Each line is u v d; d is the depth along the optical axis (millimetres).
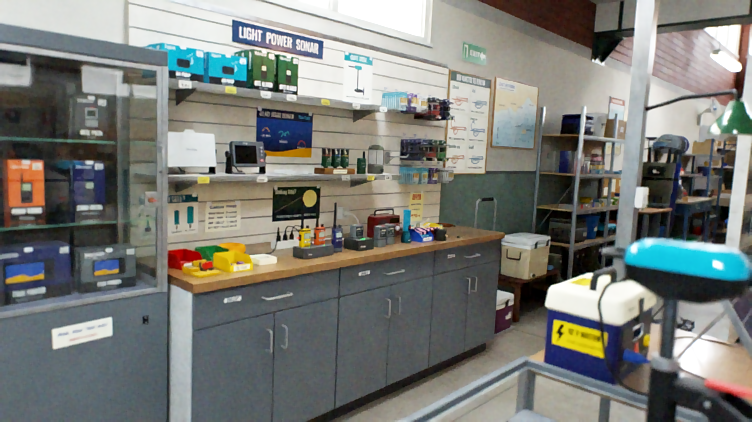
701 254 1011
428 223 3715
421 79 3907
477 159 4605
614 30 5961
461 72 4286
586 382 1553
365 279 2849
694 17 5435
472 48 4384
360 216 3591
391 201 3806
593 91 6285
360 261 2774
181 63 2361
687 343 1959
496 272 3864
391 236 3160
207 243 2777
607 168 6873
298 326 2540
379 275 2928
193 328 2140
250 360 2357
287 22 3032
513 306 4707
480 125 4583
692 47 9147
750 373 1703
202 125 2687
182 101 2538
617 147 7028
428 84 3985
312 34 3128
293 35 3025
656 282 1057
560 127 5745
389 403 3091
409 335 3184
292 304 2499
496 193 4915
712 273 989
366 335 2902
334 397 2784
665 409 1093
